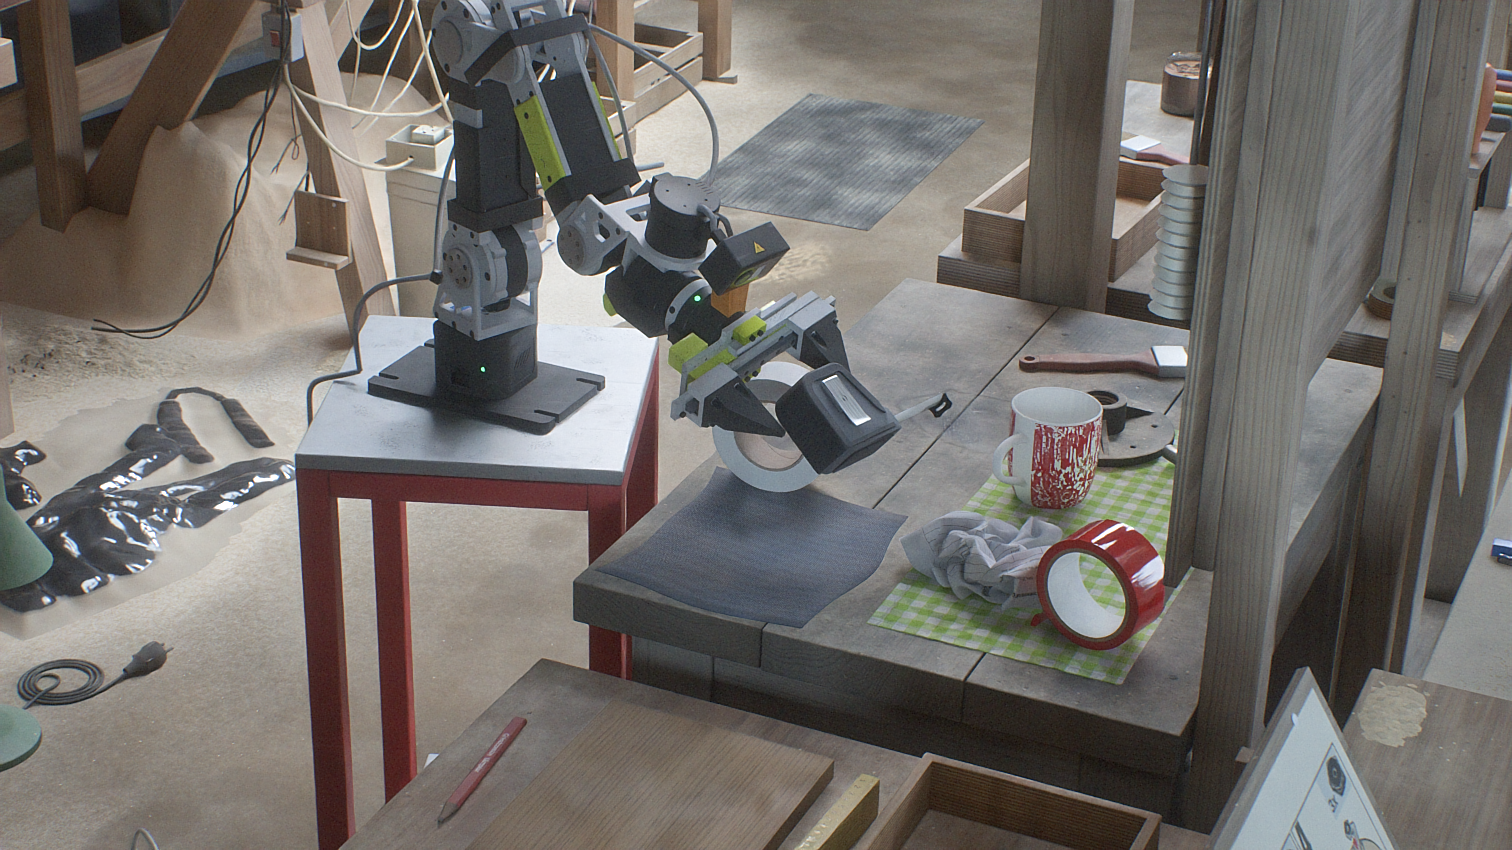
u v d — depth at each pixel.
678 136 5.837
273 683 3.644
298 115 4.530
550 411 2.501
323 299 4.865
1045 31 2.686
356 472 2.432
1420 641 3.439
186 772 3.434
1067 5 2.664
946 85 6.228
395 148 4.613
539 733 2.076
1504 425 3.443
